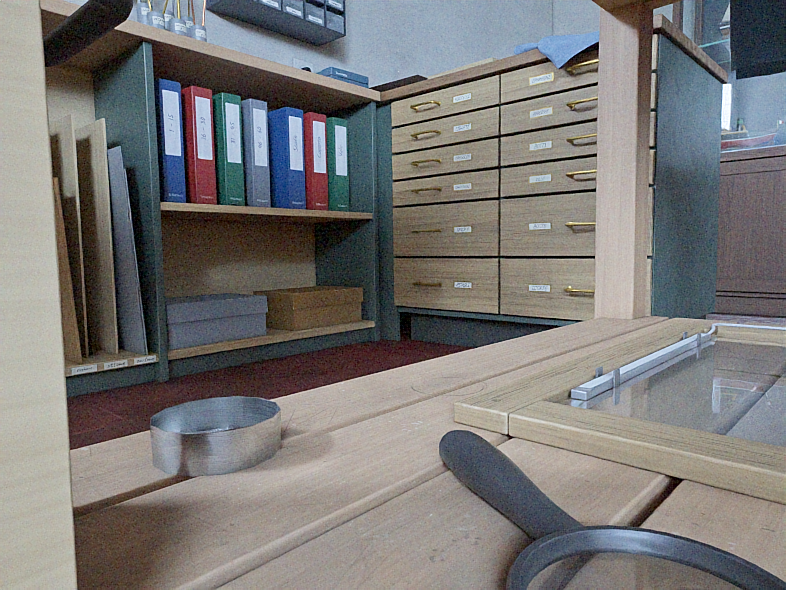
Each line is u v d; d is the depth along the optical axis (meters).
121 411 1.097
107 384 1.271
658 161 1.297
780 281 2.325
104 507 0.256
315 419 0.368
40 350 0.122
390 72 2.326
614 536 0.191
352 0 2.153
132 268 1.289
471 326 1.731
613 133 0.840
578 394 0.377
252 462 0.289
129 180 1.371
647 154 0.855
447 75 1.630
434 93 1.684
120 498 0.261
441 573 0.193
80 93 1.457
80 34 0.190
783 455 0.259
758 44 0.817
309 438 0.343
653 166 1.282
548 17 3.293
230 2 1.668
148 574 0.195
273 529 0.224
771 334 0.601
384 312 1.912
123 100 1.361
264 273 1.896
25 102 0.118
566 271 1.438
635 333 0.706
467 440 0.271
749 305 2.439
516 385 0.394
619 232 0.844
